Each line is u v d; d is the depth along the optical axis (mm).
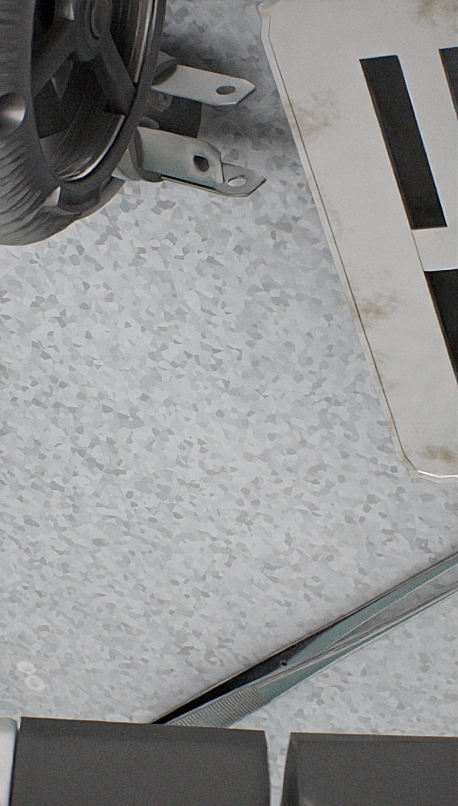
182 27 375
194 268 407
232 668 473
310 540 440
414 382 362
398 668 455
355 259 350
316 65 330
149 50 204
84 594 475
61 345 431
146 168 352
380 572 439
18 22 174
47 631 487
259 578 452
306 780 78
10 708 509
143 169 355
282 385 417
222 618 464
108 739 79
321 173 342
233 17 370
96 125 203
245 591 456
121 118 203
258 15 368
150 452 441
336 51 327
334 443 422
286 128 380
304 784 78
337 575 444
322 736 81
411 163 374
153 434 437
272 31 329
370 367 362
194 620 468
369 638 433
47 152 200
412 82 326
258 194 391
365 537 435
